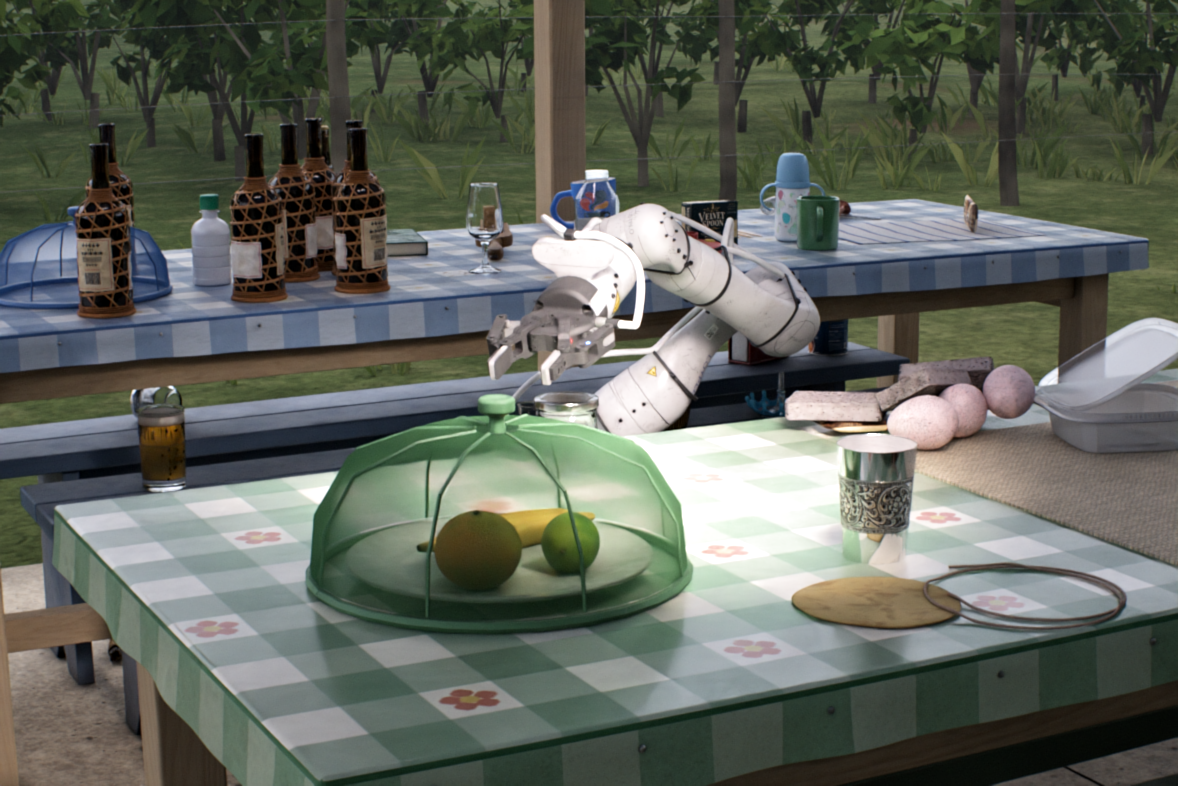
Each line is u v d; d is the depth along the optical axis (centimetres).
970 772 243.3
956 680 156.6
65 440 369.9
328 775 133.9
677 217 257.5
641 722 144.1
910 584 173.7
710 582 176.0
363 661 156.2
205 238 342.9
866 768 163.1
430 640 161.1
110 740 342.7
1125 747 255.1
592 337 213.5
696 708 146.3
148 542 189.1
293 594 173.1
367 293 335.3
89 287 313.3
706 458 220.7
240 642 160.6
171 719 200.6
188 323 314.1
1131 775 324.5
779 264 260.8
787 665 154.7
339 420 385.2
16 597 422.5
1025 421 237.7
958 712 157.1
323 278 352.6
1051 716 171.5
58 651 383.6
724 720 147.2
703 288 243.5
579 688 150.1
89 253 311.9
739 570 179.5
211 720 154.5
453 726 142.6
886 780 237.3
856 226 419.0
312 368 332.3
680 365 259.9
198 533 192.1
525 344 216.4
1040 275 389.5
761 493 205.8
